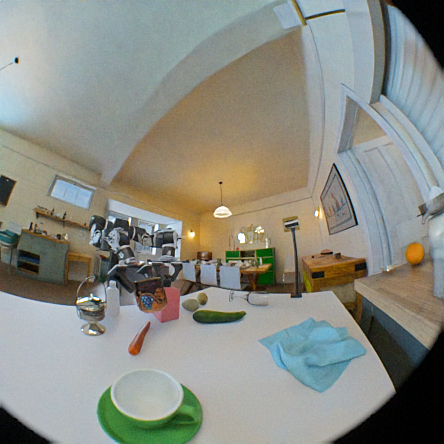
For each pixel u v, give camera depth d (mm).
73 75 690
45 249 1235
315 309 228
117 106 1276
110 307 278
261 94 1075
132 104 1285
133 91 1116
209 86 1093
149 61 801
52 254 1312
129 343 168
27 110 746
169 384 58
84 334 138
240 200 4073
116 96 1136
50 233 1616
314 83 600
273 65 711
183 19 411
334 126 685
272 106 1184
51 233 1577
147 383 56
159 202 4089
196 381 81
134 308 367
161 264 436
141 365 107
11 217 965
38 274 984
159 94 1014
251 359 122
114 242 357
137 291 259
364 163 545
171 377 65
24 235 978
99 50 547
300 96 925
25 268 892
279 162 2174
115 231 383
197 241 4958
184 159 2371
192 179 3036
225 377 86
